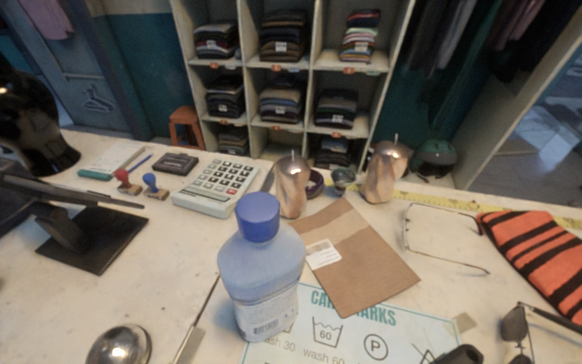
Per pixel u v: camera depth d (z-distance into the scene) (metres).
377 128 1.826
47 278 0.448
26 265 0.472
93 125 2.927
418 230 0.477
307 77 1.731
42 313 0.401
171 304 0.399
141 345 0.332
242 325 0.309
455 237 0.461
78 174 0.670
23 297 0.423
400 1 1.307
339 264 0.428
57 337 0.372
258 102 1.784
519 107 1.105
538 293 0.377
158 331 0.370
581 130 2.283
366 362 0.325
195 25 1.553
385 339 0.343
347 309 0.371
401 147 0.453
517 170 1.927
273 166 0.673
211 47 1.472
